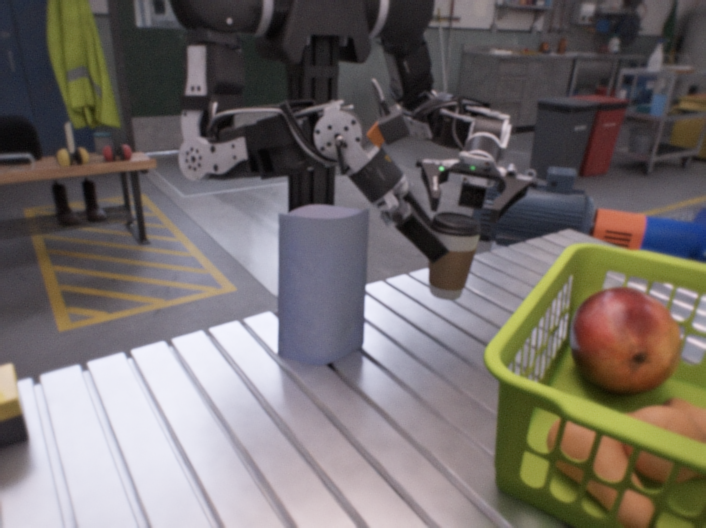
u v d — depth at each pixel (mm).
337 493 506
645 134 4709
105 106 2631
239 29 707
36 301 2295
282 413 597
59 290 2393
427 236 651
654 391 654
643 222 2339
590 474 437
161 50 4552
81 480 502
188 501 484
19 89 3660
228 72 715
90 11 2467
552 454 450
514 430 463
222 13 682
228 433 582
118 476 508
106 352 1966
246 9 698
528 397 437
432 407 618
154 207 3483
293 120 638
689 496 506
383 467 531
